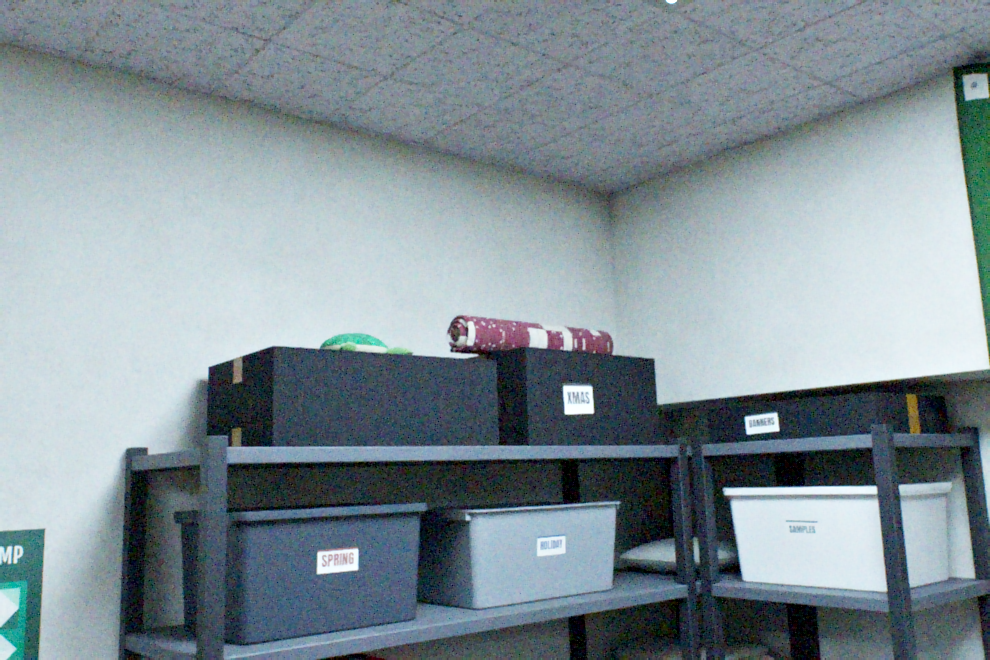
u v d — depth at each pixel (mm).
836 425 2178
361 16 1837
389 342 2404
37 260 1877
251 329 2159
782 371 2482
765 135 2573
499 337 2242
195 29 1868
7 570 1756
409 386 1930
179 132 2118
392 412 1894
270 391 1747
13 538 1771
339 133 2404
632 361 2402
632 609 2834
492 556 2040
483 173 2712
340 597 1785
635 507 2913
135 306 1992
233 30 1879
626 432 2345
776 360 2499
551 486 2695
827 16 1898
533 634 2566
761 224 2574
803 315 2446
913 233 2228
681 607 2338
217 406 1967
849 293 2347
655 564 2580
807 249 2453
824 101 2340
